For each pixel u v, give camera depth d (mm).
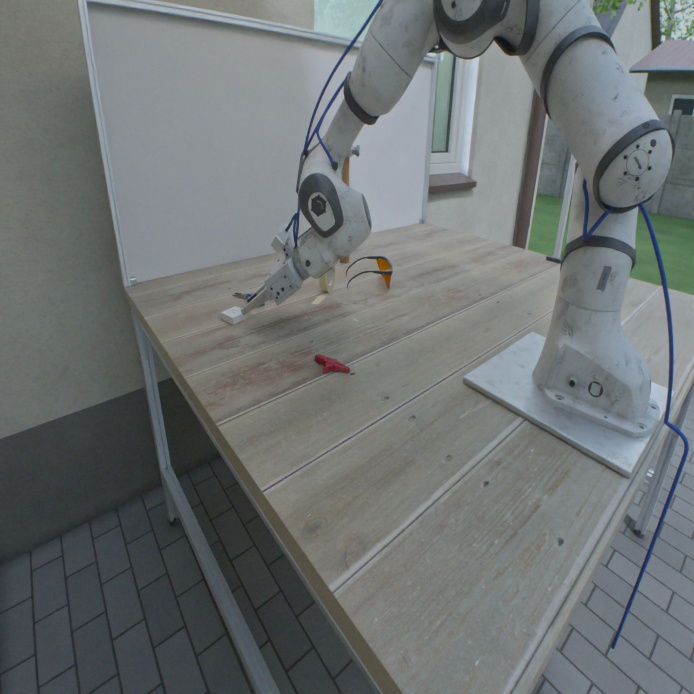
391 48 668
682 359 878
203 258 1353
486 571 448
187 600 1261
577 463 596
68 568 1336
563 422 660
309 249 883
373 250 1595
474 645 382
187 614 1224
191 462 1728
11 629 1159
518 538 484
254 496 573
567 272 682
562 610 410
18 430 1267
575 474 576
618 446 610
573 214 688
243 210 1404
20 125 1079
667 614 1230
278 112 1395
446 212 2454
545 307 1124
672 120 7252
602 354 655
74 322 1295
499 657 373
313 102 1476
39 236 1174
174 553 1400
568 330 690
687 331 1007
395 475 572
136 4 1028
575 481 564
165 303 1095
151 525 1495
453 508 523
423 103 1860
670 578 1334
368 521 504
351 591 427
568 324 689
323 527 495
